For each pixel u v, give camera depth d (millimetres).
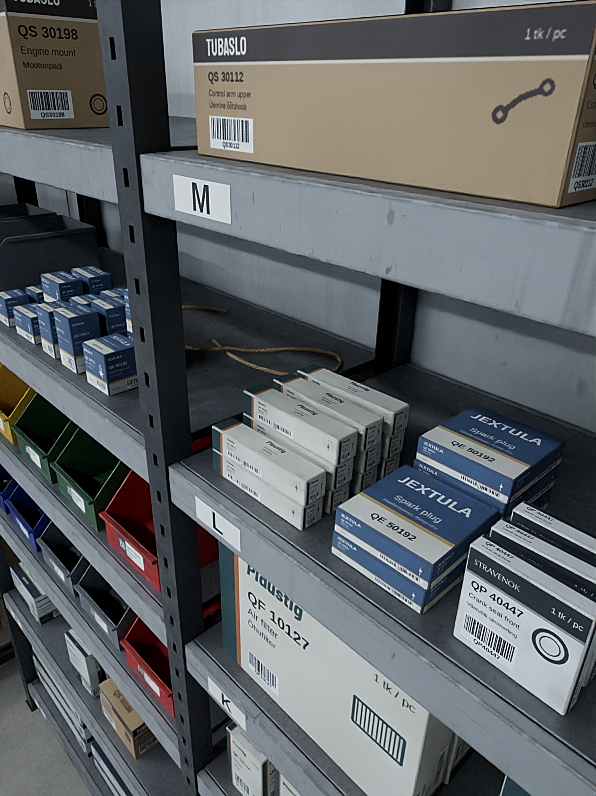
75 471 1090
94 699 1424
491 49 307
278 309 1135
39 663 1808
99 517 979
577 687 399
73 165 612
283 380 668
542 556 417
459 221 316
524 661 417
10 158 724
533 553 421
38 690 1866
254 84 438
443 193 348
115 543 942
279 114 429
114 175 559
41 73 728
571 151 295
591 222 283
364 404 631
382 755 582
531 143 307
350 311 1001
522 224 292
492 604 424
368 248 366
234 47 441
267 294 1145
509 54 302
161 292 583
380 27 349
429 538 485
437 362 903
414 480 557
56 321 861
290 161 435
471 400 819
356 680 577
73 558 1325
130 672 1076
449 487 548
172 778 1265
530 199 316
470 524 502
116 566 918
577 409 765
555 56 287
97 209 1517
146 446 682
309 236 399
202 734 897
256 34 422
